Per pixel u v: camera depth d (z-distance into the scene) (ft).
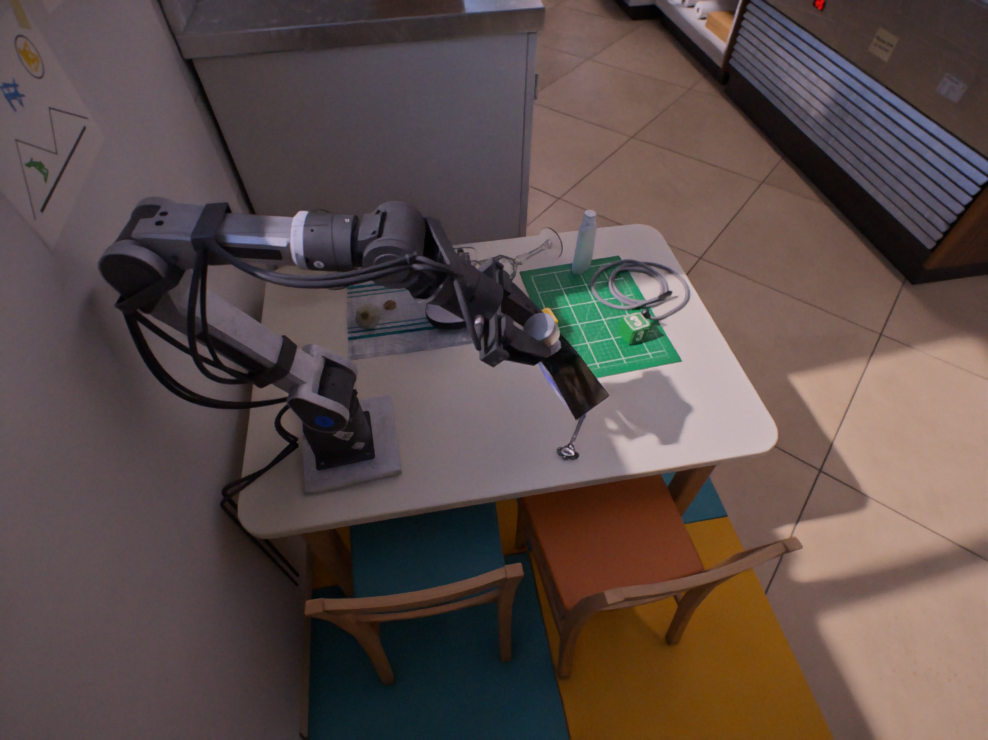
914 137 6.130
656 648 3.678
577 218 6.735
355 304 3.465
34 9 1.828
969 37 4.852
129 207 2.261
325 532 3.011
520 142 3.845
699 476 3.282
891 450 4.635
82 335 1.837
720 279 6.008
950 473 4.494
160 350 2.350
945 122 5.189
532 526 3.258
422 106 3.530
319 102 3.400
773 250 6.311
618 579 3.029
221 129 3.426
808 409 4.909
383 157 3.757
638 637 3.722
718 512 4.284
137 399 2.116
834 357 5.289
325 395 2.343
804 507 4.328
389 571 3.071
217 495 2.714
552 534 3.196
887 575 3.982
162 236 1.664
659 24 10.654
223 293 3.184
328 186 3.855
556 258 3.732
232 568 2.769
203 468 2.601
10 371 1.503
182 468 2.396
